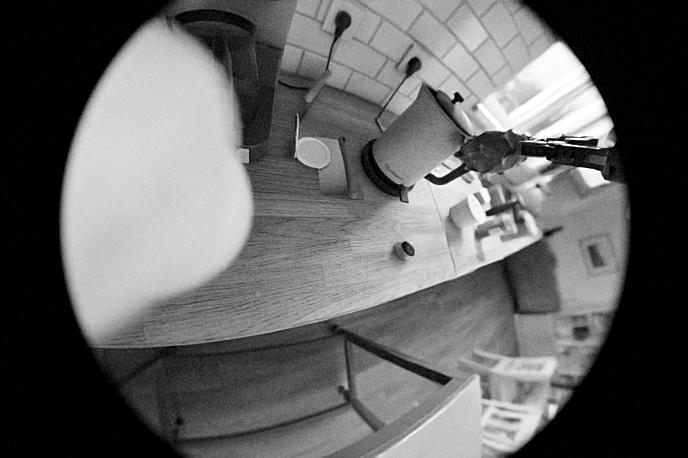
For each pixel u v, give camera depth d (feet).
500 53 1.197
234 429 2.064
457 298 5.929
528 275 7.440
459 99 0.820
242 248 0.752
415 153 1.022
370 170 1.259
